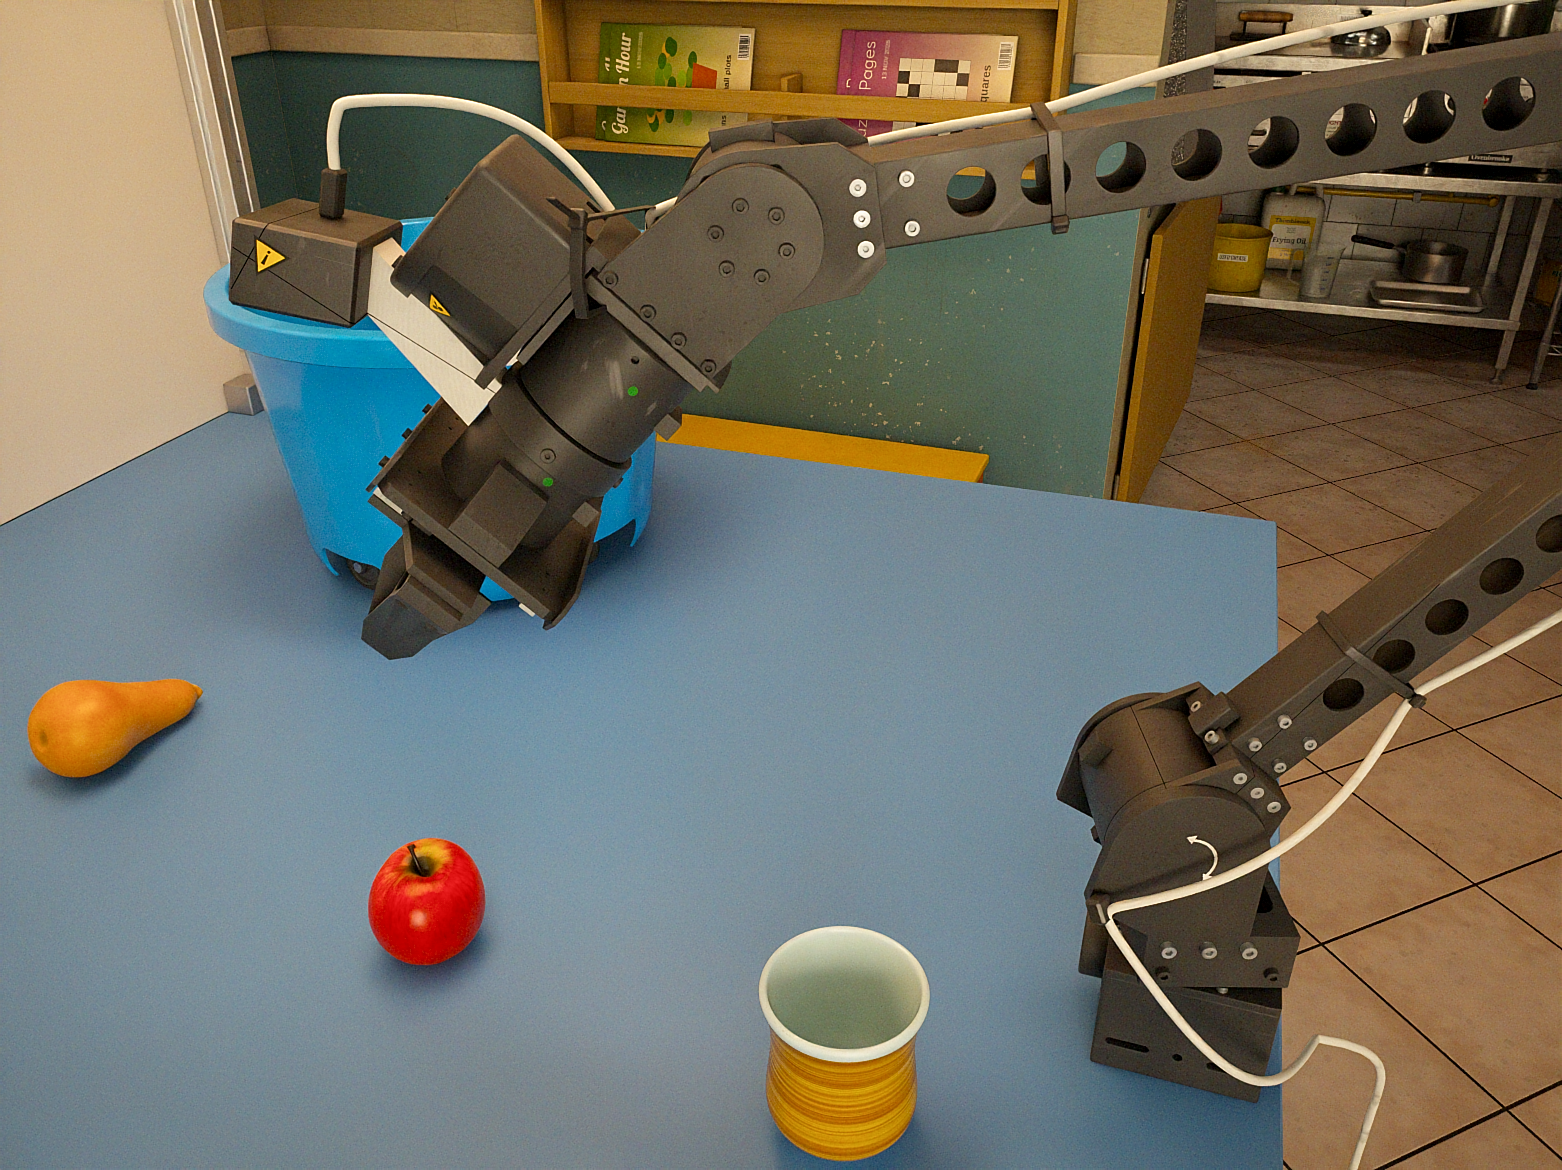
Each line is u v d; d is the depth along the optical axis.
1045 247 2.077
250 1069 0.660
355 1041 0.676
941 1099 0.642
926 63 1.979
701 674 0.992
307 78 2.419
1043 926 0.749
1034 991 0.705
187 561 1.164
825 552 1.175
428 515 0.475
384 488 0.472
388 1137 0.624
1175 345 2.653
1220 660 1.007
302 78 2.423
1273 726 0.572
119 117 1.292
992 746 0.907
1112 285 2.067
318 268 0.462
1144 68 1.893
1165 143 0.452
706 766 0.887
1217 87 3.716
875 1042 0.647
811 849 0.810
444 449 0.531
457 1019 0.689
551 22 2.131
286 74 2.431
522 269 0.463
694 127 2.122
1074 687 0.973
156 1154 0.616
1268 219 4.180
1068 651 1.020
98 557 1.172
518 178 0.459
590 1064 0.662
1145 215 2.105
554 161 2.316
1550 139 0.449
